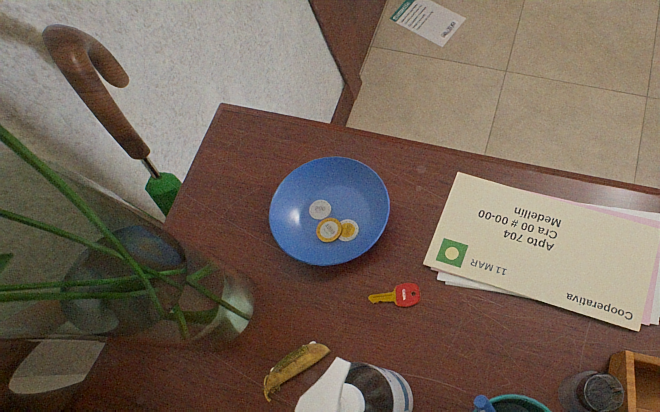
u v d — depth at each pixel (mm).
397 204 497
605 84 1484
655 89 1477
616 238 476
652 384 430
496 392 437
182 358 450
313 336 455
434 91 1484
